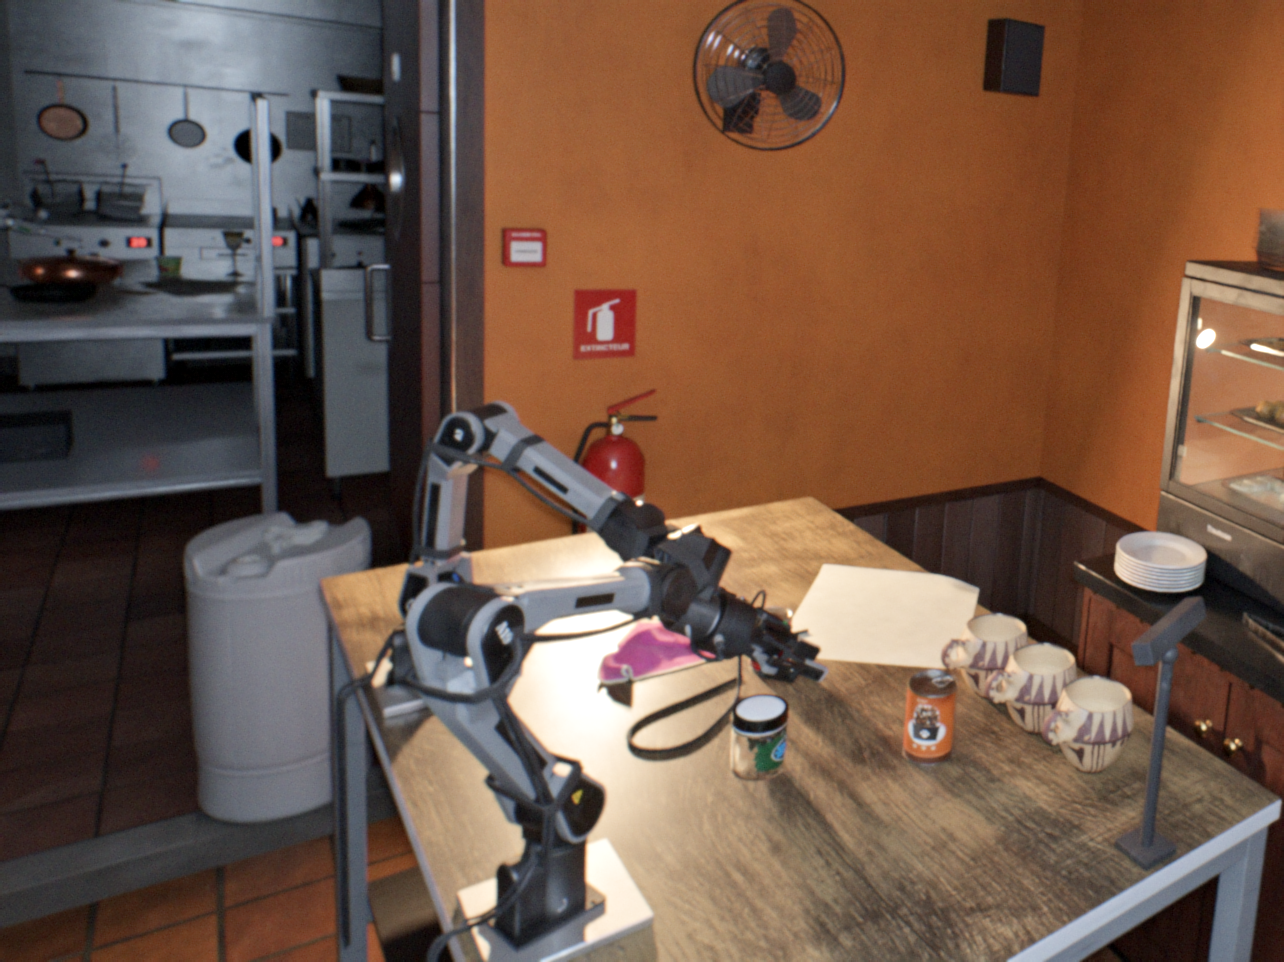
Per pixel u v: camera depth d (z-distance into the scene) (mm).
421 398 2506
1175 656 1309
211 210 5992
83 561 3625
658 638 1738
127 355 5342
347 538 2513
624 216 2618
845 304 3069
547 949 1091
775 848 1297
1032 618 3749
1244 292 2086
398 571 1928
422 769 1378
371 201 4332
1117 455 3373
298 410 5482
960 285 3324
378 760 2728
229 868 2310
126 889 2223
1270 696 1808
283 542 2490
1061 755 1560
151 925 2135
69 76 5512
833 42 2894
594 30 2495
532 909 1106
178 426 4386
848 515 3205
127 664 3041
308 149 6247
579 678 1633
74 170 5610
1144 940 2141
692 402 2822
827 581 2072
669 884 1218
